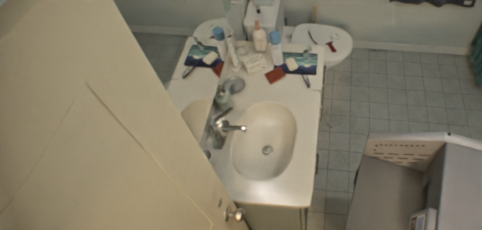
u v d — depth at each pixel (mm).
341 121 2636
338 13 2774
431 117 2663
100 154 548
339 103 2731
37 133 420
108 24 534
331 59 2397
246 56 1904
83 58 487
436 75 2902
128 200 642
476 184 1090
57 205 464
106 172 567
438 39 2919
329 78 2876
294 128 1728
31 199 422
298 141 1604
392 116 2665
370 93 2790
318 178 2373
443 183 1092
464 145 1169
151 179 722
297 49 1938
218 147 1572
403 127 2610
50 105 436
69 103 469
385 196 1342
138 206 679
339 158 2459
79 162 500
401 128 2605
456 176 1105
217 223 1221
